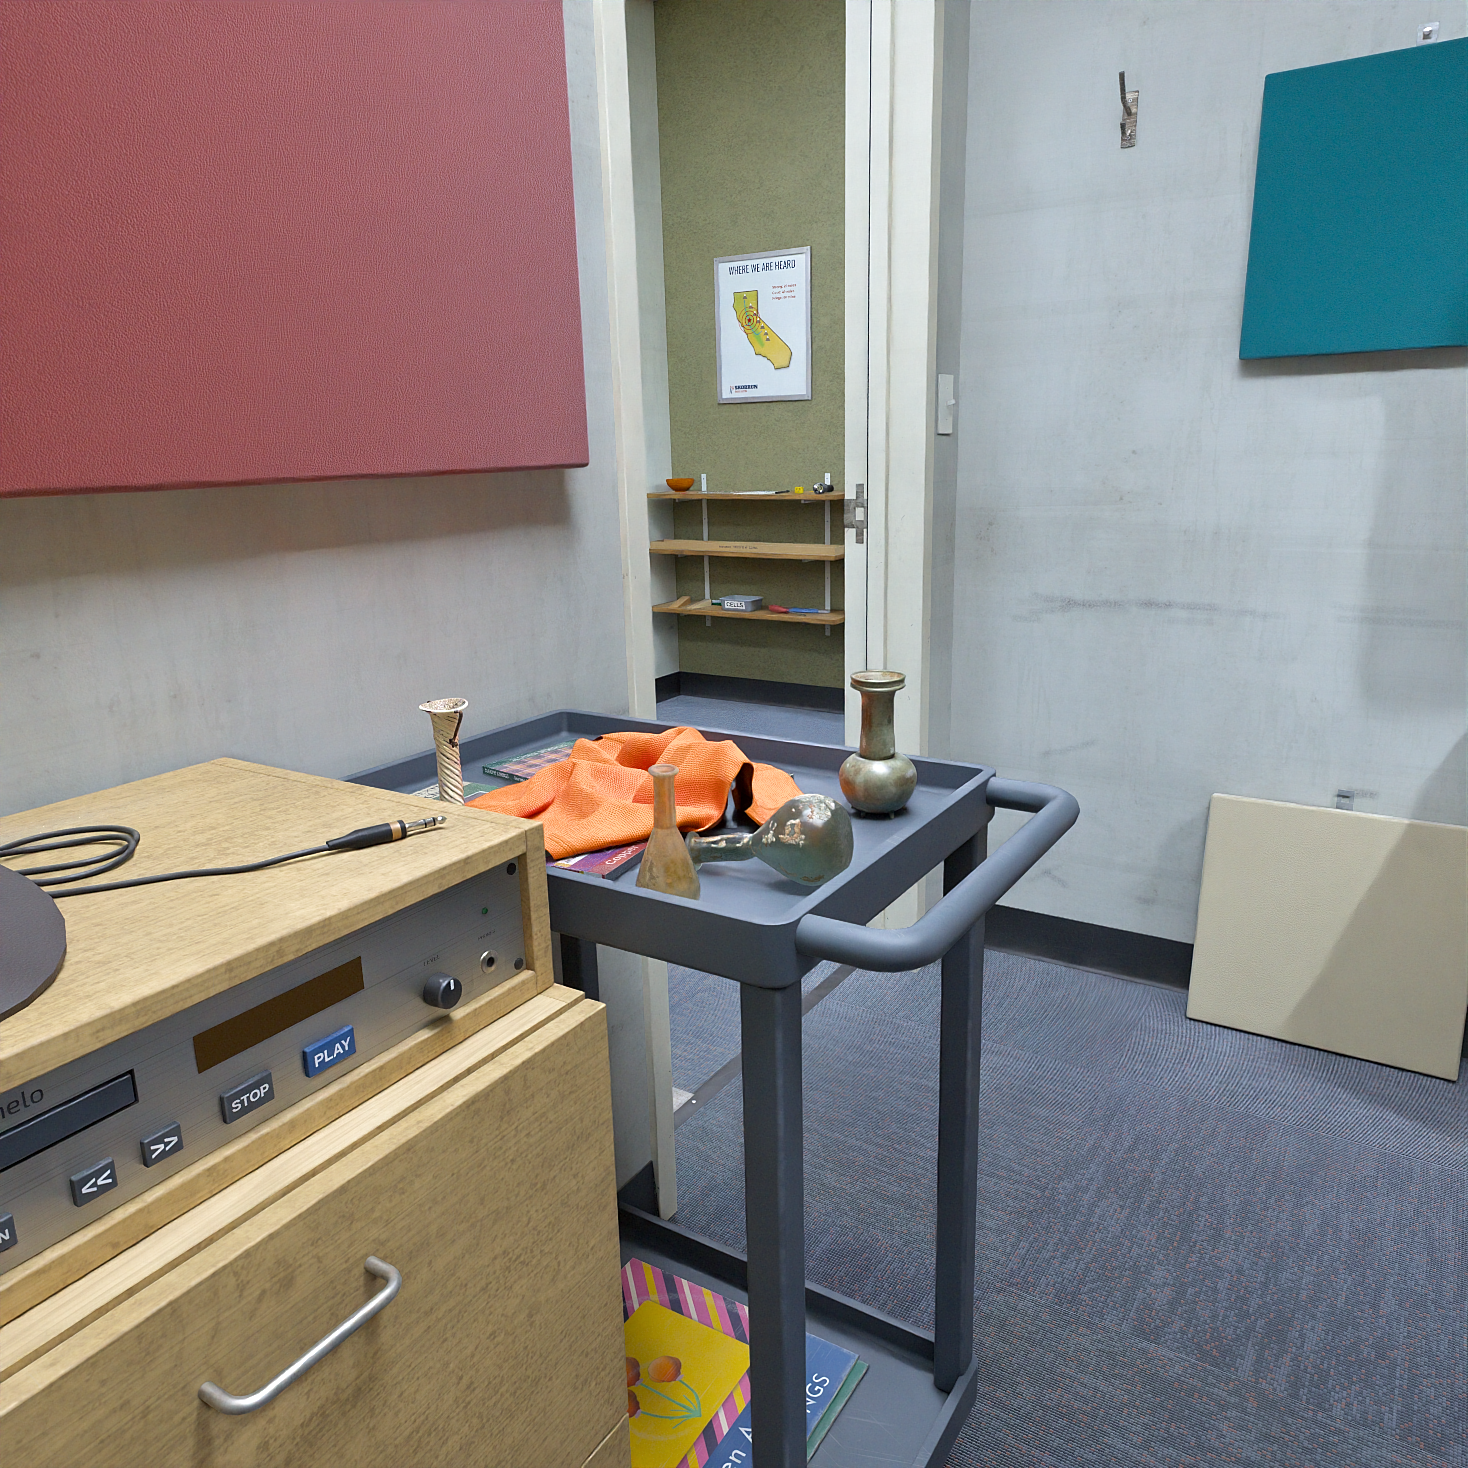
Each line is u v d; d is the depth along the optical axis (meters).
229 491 1.001
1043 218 2.197
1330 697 2.119
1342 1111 1.971
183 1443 0.570
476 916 0.780
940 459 2.318
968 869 1.084
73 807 0.876
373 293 1.039
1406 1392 1.410
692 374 4.827
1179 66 2.023
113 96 0.833
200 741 1.005
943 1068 1.150
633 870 0.933
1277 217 1.959
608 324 1.402
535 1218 0.785
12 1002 0.558
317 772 1.113
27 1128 0.541
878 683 1.006
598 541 1.432
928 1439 1.154
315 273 0.987
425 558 1.197
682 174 4.641
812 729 4.564
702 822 0.993
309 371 0.992
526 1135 0.766
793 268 4.467
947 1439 1.178
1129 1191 1.777
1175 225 2.080
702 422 4.854
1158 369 2.149
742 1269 1.409
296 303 0.974
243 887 0.709
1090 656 2.338
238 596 1.020
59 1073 0.551
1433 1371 1.440
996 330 2.291
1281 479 2.081
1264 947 2.190
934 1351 1.241
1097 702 2.352
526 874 0.810
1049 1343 1.490
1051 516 2.316
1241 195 2.016
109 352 0.849
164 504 0.953
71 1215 0.565
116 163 0.839
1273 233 1.968
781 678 4.933
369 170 1.022
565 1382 0.837
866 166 2.155
